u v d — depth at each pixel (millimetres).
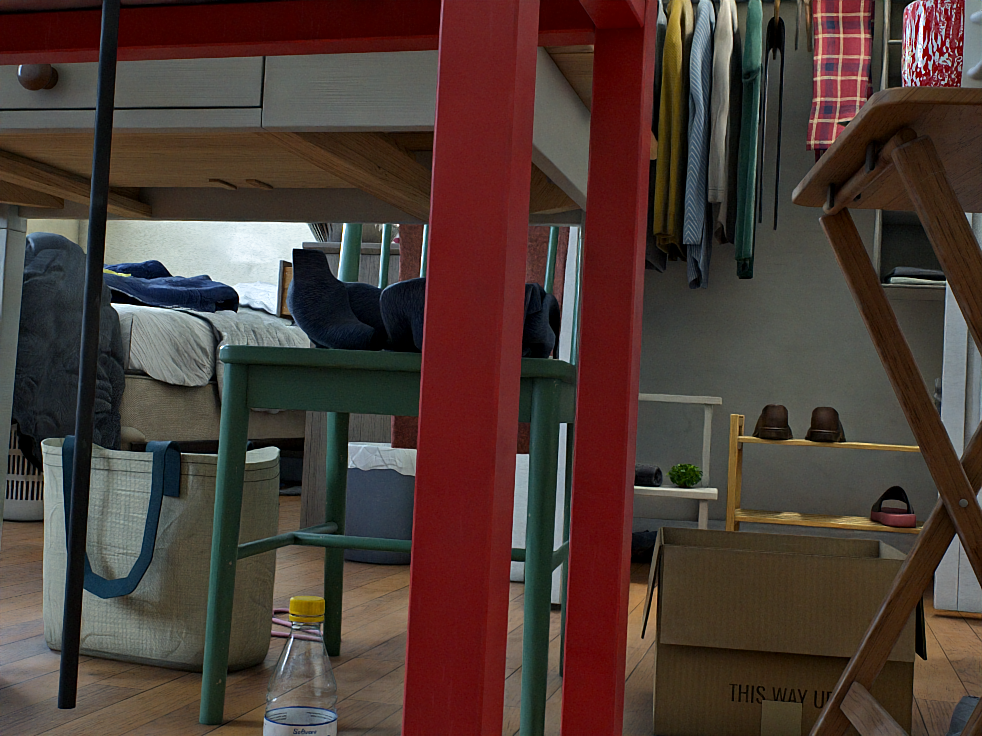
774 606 1514
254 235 5952
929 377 3393
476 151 497
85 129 1107
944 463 1349
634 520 3561
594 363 767
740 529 3486
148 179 1505
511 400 509
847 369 3447
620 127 770
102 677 1696
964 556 2643
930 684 1936
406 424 1951
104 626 1799
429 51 1027
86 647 1815
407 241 1963
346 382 1486
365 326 1549
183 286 4652
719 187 3028
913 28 1040
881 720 1213
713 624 1518
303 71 1054
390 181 1333
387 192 1363
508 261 496
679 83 3057
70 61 918
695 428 3542
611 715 753
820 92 3183
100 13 884
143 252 6094
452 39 502
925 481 3383
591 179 773
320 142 1143
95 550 1805
